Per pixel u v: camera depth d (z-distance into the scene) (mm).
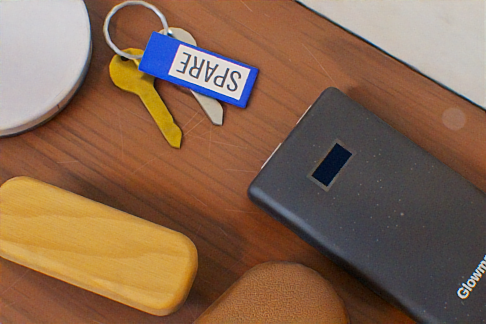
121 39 627
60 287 587
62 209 563
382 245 580
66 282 588
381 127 598
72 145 609
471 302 572
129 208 599
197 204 601
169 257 557
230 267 591
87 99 617
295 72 623
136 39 627
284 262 563
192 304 585
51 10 613
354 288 589
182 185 604
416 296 573
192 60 618
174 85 620
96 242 558
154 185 603
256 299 550
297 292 551
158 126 611
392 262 577
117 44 626
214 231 597
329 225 582
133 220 562
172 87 620
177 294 552
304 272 558
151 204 600
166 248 558
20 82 600
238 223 598
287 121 615
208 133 612
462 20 561
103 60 623
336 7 622
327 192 587
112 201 600
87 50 607
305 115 601
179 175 605
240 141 611
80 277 554
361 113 600
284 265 560
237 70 619
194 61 618
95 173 605
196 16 632
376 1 592
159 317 583
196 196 602
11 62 603
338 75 623
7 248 557
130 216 563
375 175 590
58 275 562
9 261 590
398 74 624
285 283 553
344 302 587
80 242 558
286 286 552
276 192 587
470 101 625
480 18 551
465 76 606
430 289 574
